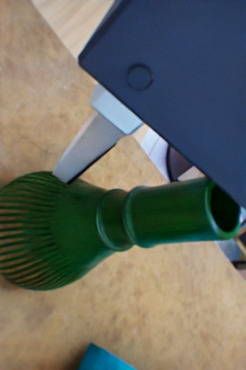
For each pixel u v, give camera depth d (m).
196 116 0.087
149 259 0.237
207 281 0.278
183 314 0.252
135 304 0.221
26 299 0.173
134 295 0.222
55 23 0.405
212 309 0.276
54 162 0.197
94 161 0.134
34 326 0.173
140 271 0.229
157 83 0.083
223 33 0.073
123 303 0.215
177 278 0.254
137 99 0.087
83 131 0.123
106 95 0.106
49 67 0.205
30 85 0.194
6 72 0.186
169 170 1.590
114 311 0.209
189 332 0.253
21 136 0.185
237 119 0.086
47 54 0.206
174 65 0.080
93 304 0.199
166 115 0.089
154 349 0.226
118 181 0.229
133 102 0.088
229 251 1.850
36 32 0.203
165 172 1.590
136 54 0.080
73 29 0.423
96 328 0.198
